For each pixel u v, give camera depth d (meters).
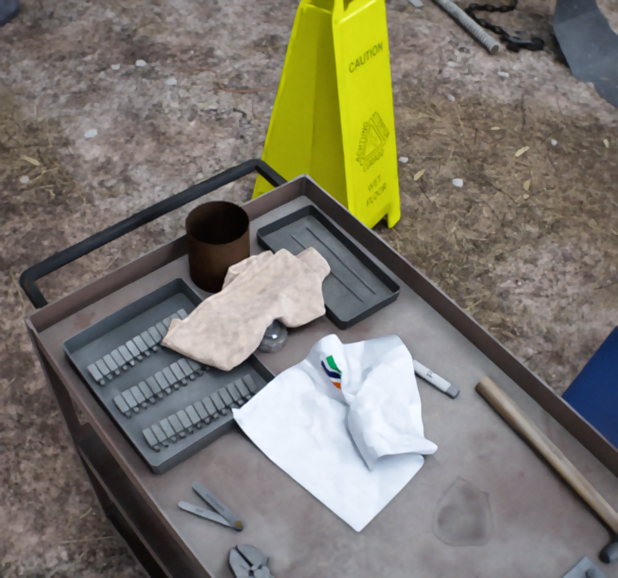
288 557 0.973
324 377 1.149
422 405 1.131
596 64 3.283
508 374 1.166
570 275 2.426
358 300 1.250
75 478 1.909
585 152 2.849
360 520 1.004
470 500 1.033
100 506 1.623
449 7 3.454
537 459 1.076
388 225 2.505
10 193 2.581
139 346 1.160
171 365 1.134
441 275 2.402
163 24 3.328
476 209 2.602
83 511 1.851
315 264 1.267
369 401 1.070
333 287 1.265
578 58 3.245
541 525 1.008
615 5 3.735
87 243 1.266
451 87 3.072
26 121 2.848
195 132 2.812
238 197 2.592
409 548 0.986
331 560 0.973
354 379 1.137
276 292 1.184
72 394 1.102
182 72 3.070
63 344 1.135
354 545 0.987
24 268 2.359
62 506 1.855
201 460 1.060
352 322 1.212
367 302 1.248
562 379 2.163
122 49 3.186
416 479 1.053
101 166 2.679
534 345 2.239
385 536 0.997
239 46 3.210
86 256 2.400
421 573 0.963
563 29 3.246
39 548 1.776
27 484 1.887
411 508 1.024
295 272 1.235
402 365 1.128
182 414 1.083
